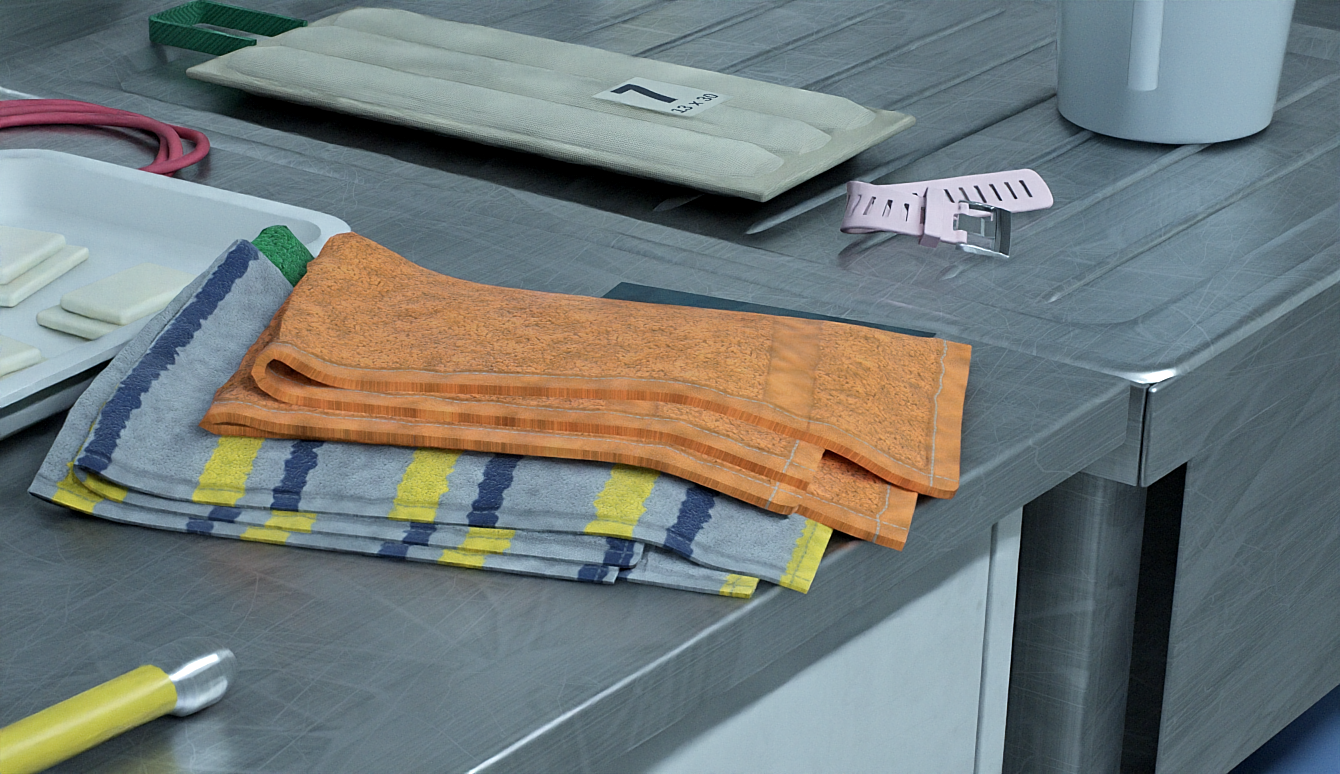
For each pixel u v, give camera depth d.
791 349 1.256
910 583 1.310
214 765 1.031
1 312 1.347
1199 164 1.592
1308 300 1.431
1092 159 1.596
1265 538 1.483
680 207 1.526
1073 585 1.407
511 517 1.165
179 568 1.152
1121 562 1.412
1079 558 1.400
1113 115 1.612
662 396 1.202
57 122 1.559
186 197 1.401
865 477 1.212
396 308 1.267
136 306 1.320
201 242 1.402
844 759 1.308
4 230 1.390
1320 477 1.513
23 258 1.364
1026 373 1.320
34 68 1.666
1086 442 1.301
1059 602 1.414
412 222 1.456
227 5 1.723
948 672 1.357
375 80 1.606
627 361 1.226
